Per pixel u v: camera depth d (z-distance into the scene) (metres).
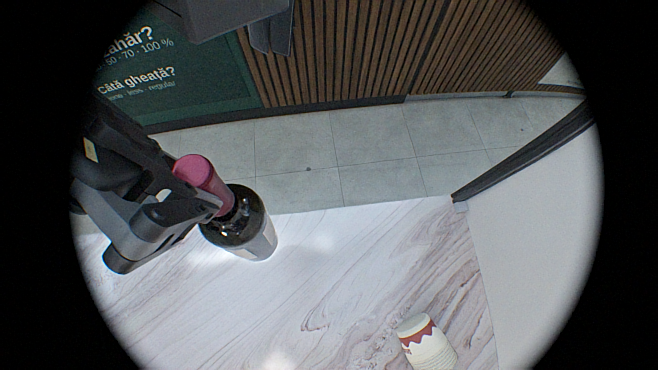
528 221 0.437
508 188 0.486
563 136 0.313
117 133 0.082
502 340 0.519
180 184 0.123
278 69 1.402
